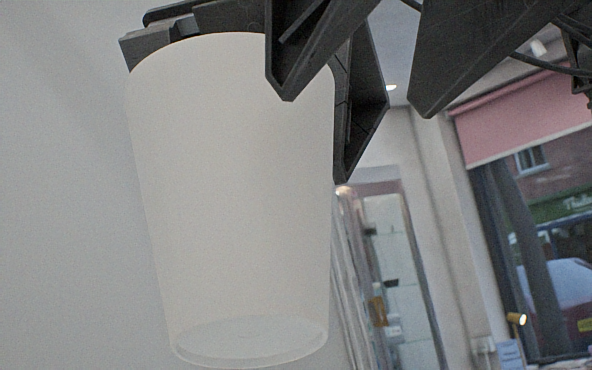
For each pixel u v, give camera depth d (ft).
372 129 1.562
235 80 1.272
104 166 3.246
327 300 1.242
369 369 3.524
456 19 1.264
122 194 3.255
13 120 3.124
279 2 1.080
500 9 1.227
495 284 20.242
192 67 1.286
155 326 3.198
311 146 1.286
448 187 20.468
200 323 1.170
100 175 3.231
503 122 19.615
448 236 20.588
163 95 1.292
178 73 1.290
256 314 1.159
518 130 19.341
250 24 1.656
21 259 3.026
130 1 3.455
